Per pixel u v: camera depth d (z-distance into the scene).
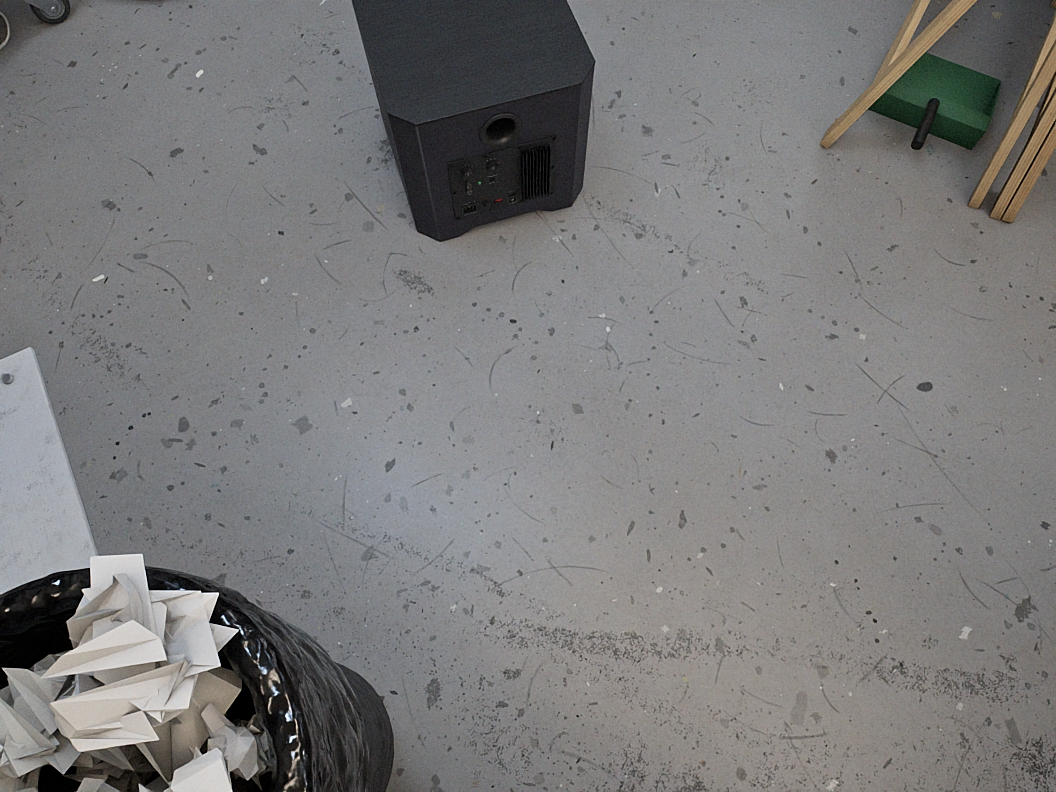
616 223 1.448
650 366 1.327
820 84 1.582
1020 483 1.236
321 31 1.656
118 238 1.446
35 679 0.567
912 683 1.118
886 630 1.148
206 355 1.344
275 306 1.383
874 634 1.146
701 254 1.418
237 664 0.561
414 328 1.362
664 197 1.471
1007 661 1.128
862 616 1.156
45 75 1.613
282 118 1.560
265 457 1.268
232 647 0.562
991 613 1.156
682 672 1.127
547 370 1.326
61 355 1.347
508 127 1.230
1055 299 1.372
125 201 1.480
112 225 1.458
